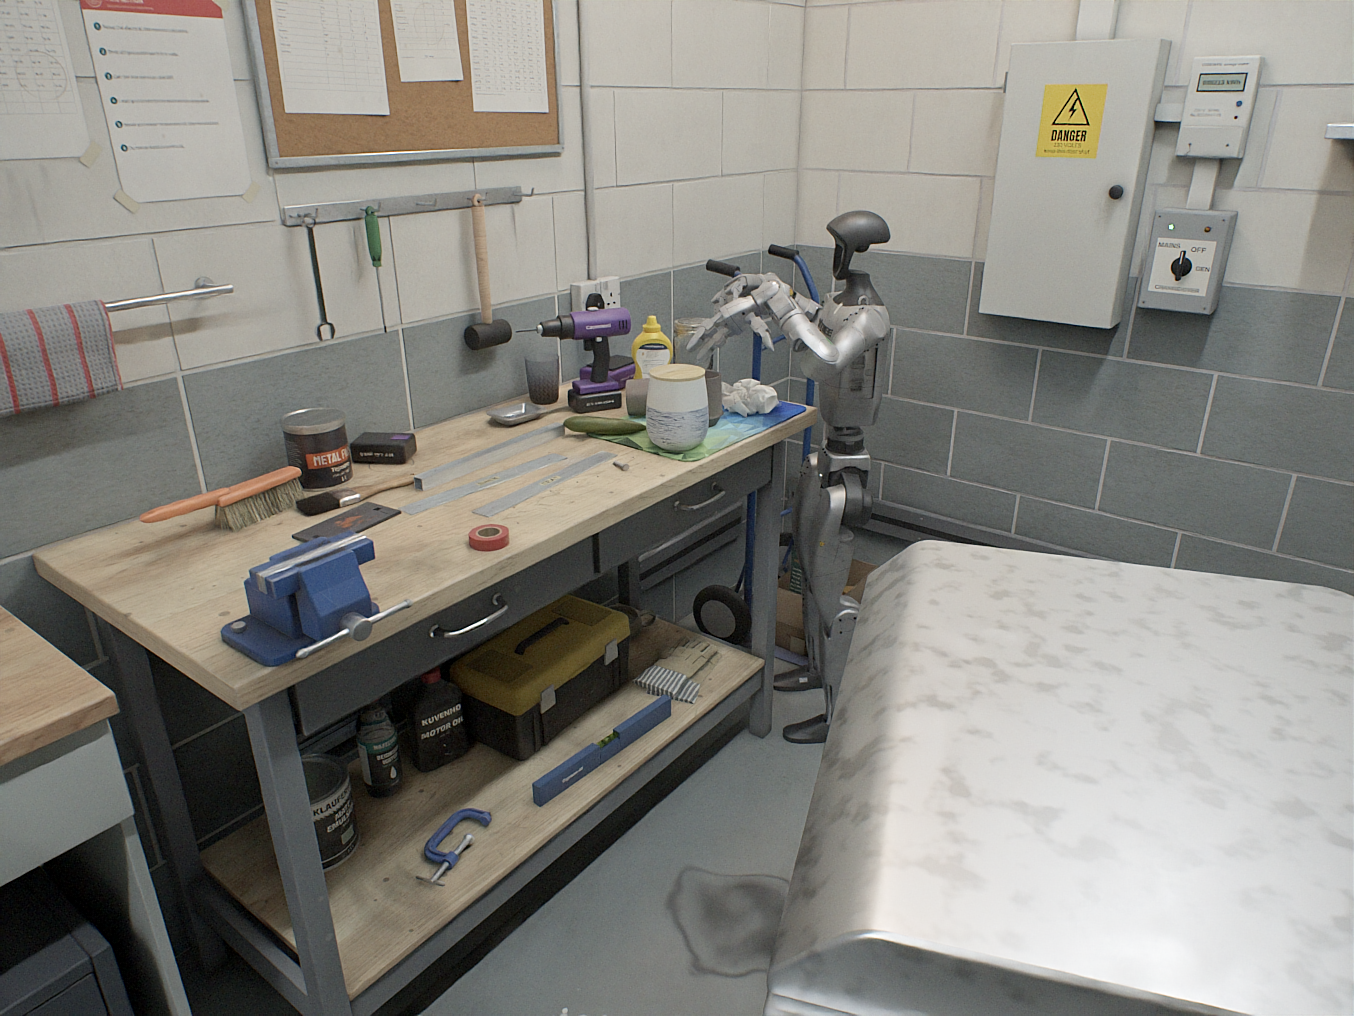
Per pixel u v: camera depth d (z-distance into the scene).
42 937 1.228
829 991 0.732
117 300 1.424
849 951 0.711
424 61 1.791
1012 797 0.835
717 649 2.413
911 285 2.840
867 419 2.193
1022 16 2.427
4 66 1.287
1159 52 2.185
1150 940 0.692
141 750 1.590
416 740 1.933
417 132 1.817
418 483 1.701
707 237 2.654
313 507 1.587
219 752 1.804
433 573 1.391
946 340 2.827
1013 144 2.429
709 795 2.265
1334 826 0.801
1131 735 0.917
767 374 3.092
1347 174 2.126
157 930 1.269
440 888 1.680
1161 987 0.655
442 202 1.906
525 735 1.980
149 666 1.557
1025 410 2.747
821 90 2.822
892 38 2.644
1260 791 0.842
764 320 3.003
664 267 2.532
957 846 0.780
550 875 2.032
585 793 1.910
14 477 1.415
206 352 1.602
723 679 2.287
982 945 0.688
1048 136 2.372
